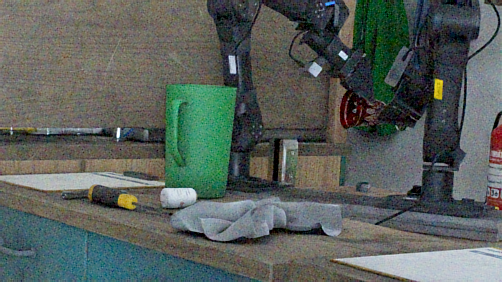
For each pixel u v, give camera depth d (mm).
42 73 2652
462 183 5165
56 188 2304
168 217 2054
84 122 2728
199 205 1906
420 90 2677
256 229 1844
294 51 3086
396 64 2679
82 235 2095
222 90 2301
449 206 2423
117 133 2855
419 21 5141
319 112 3156
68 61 2689
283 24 3056
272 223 1907
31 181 2386
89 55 2721
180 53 2871
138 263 1967
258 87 3025
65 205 2121
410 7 5393
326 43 2809
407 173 5405
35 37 2634
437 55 2360
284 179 2864
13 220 2279
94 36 2724
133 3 2779
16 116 2623
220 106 2303
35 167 2629
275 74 3054
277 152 2884
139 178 2536
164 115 2860
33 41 2632
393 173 5470
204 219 1862
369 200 2530
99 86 2744
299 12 2726
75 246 2112
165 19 2836
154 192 2369
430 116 2425
